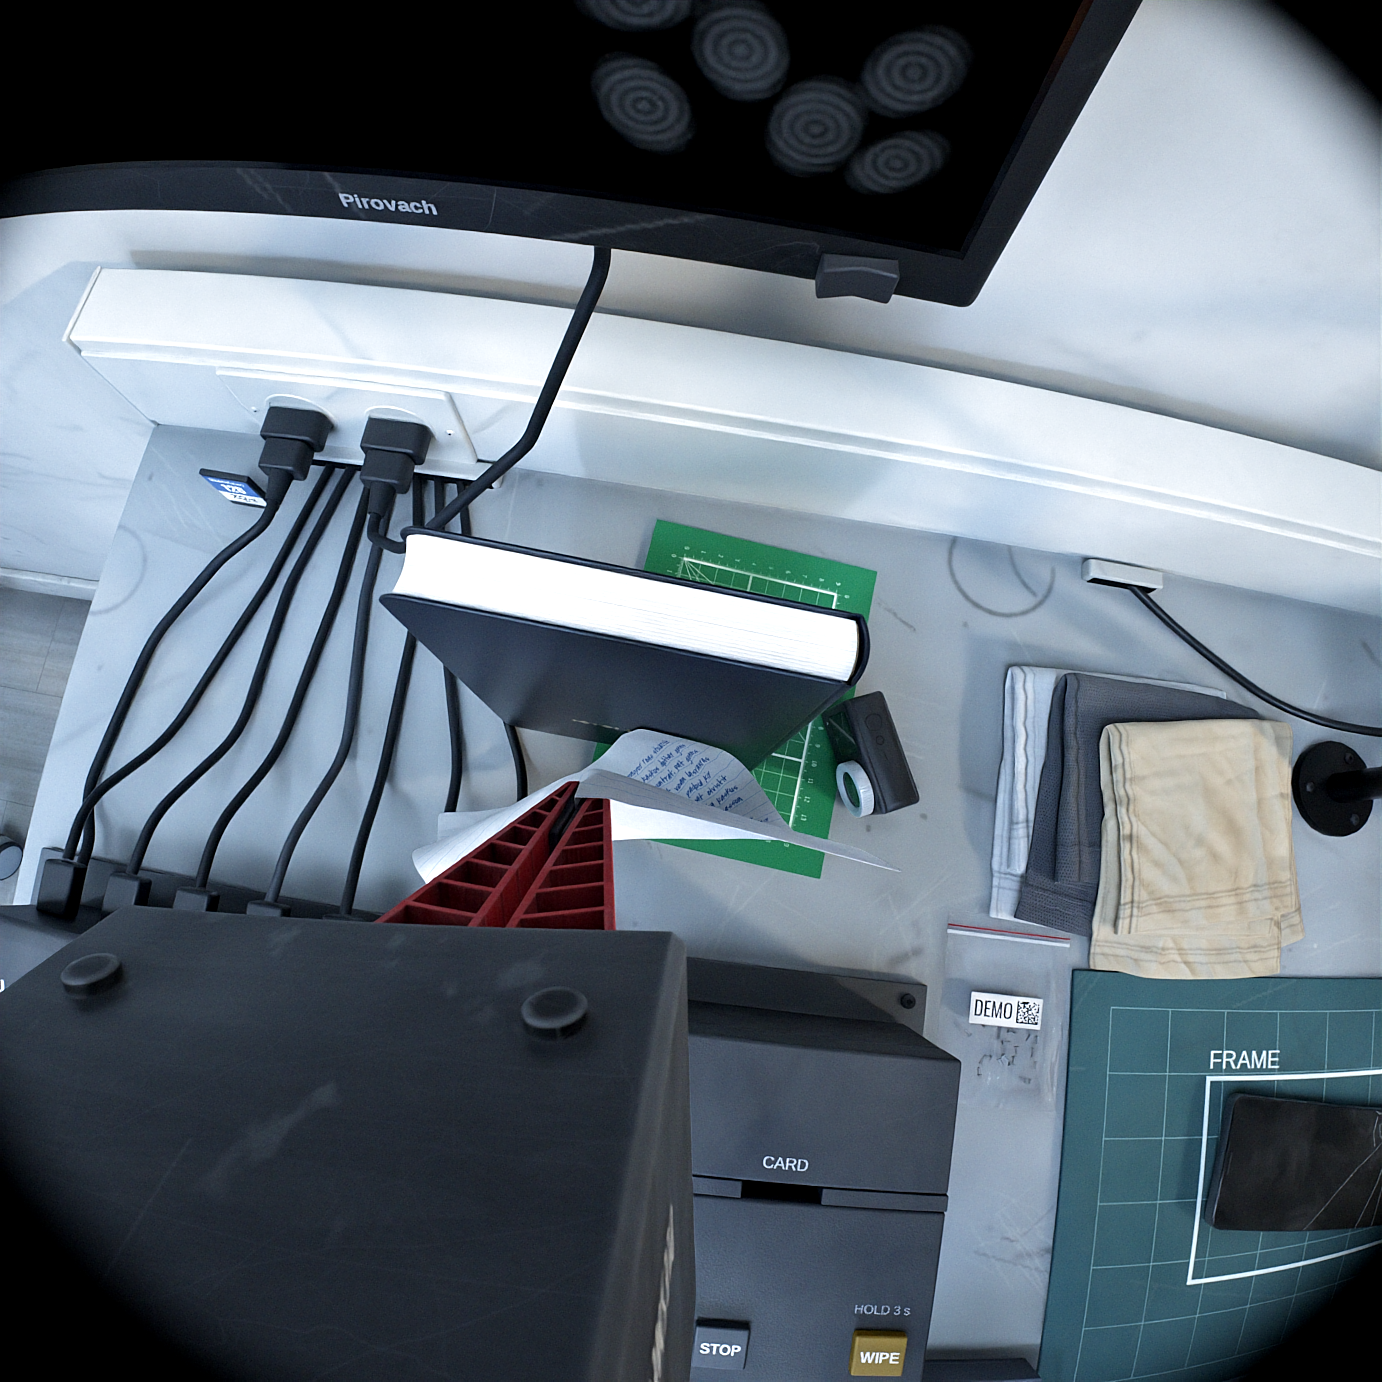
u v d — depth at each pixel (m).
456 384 0.364
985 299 0.352
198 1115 0.055
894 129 0.152
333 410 0.386
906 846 0.410
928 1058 0.309
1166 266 0.311
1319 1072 0.394
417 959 0.079
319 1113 0.057
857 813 0.381
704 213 0.183
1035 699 0.421
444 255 0.367
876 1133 0.300
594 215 0.188
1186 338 0.351
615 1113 0.058
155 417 0.418
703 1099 0.298
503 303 0.366
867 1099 0.303
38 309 0.424
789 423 0.363
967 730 0.428
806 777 0.412
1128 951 0.400
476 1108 0.058
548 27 0.138
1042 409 0.375
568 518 0.439
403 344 0.357
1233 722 0.414
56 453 0.641
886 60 0.137
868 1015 0.384
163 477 0.426
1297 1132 0.376
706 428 0.371
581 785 0.191
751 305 0.379
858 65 0.139
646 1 0.131
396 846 0.390
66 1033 0.063
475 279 0.382
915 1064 0.307
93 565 0.998
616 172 0.173
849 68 0.140
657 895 0.394
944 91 0.141
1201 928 0.397
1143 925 0.392
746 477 0.412
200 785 0.388
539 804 0.184
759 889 0.399
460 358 0.357
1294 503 0.376
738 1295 0.281
